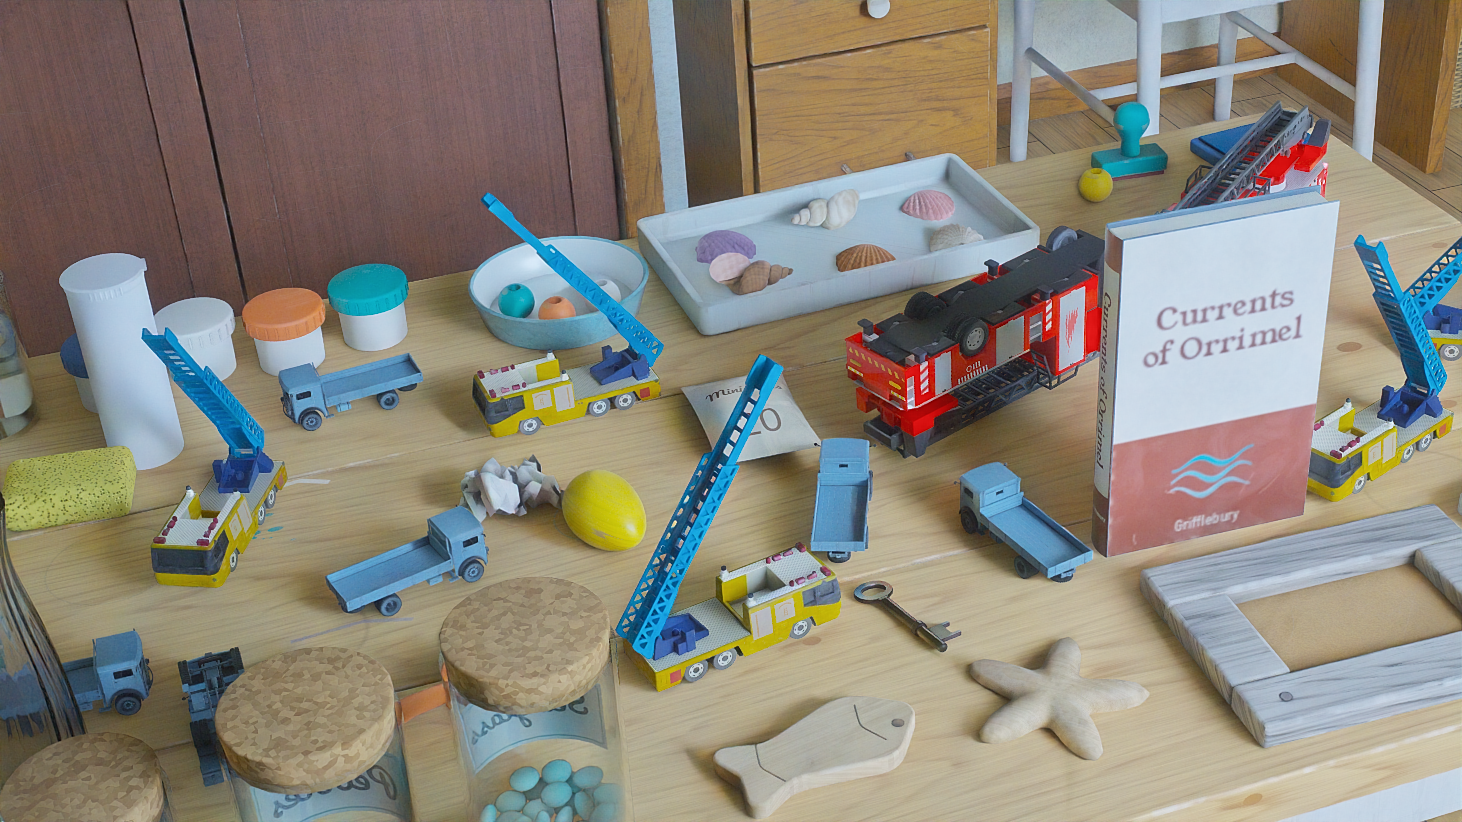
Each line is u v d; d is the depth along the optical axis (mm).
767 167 2851
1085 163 1623
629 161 2629
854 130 2865
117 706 1094
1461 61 3413
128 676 1089
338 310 1412
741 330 1424
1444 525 1152
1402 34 3241
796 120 2828
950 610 1137
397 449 1316
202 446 1333
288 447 1326
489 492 1207
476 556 1179
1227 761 1018
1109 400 1116
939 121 2902
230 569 1203
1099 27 3497
